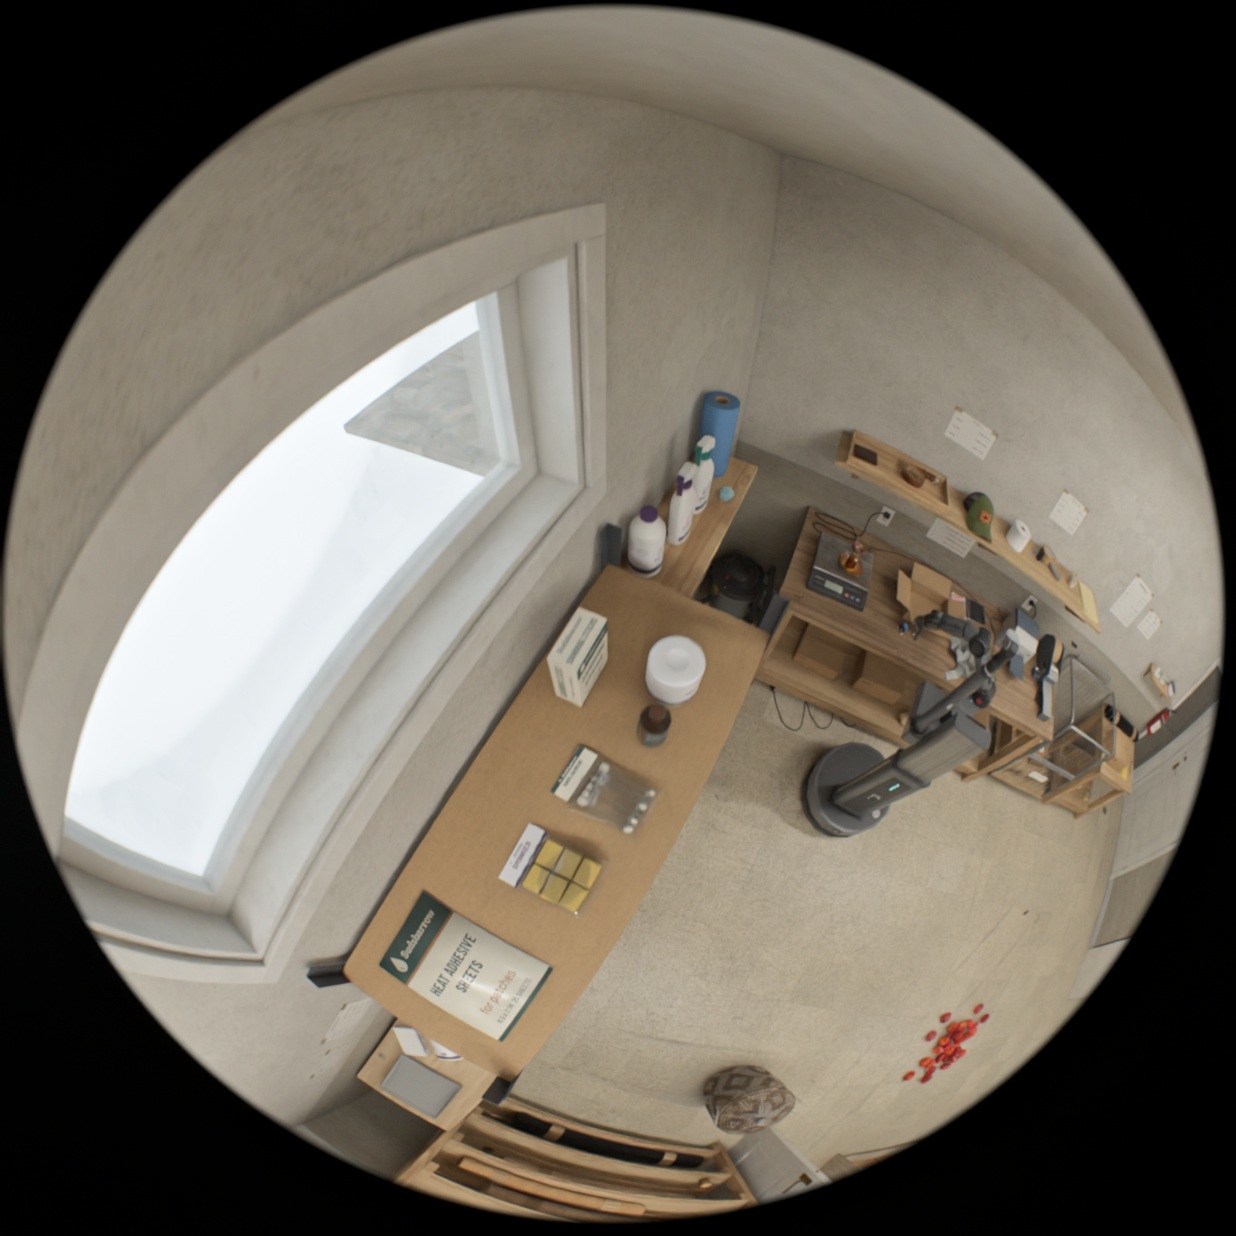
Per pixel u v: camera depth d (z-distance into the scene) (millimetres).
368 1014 856
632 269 675
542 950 718
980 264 877
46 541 89
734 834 2338
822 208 1119
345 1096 754
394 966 660
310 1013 549
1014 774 2220
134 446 161
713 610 1123
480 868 805
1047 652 1751
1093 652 1684
